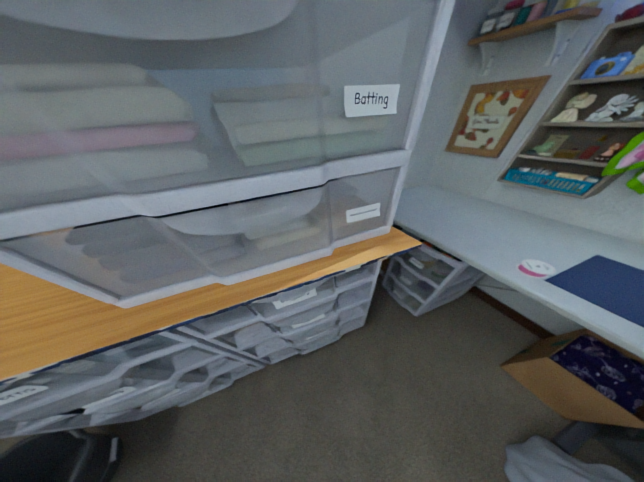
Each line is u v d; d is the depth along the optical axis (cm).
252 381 91.7
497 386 83.9
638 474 62.5
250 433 76.7
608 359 68.6
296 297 47.9
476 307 116.1
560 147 65.0
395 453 69.8
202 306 31.1
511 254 59.4
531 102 65.4
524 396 80.5
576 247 60.1
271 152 23.5
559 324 89.5
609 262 53.7
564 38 54.7
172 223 27.7
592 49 48.5
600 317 41.3
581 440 66.9
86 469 60.3
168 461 71.9
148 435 78.3
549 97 62.6
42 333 28.9
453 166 99.2
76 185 20.5
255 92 29.2
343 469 67.5
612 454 66.3
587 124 54.1
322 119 23.3
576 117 57.8
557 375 68.6
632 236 60.7
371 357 97.0
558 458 53.5
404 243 41.5
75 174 19.5
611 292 45.8
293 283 34.0
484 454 68.2
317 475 66.8
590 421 66.1
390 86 22.0
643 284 47.0
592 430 68.7
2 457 60.7
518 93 67.4
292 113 26.0
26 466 65.1
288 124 22.1
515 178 73.8
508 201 85.3
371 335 106.3
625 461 64.8
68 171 19.1
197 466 70.4
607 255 56.3
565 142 63.6
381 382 87.9
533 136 65.1
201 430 78.5
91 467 61.8
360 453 70.3
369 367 93.3
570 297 45.7
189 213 28.1
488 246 63.3
